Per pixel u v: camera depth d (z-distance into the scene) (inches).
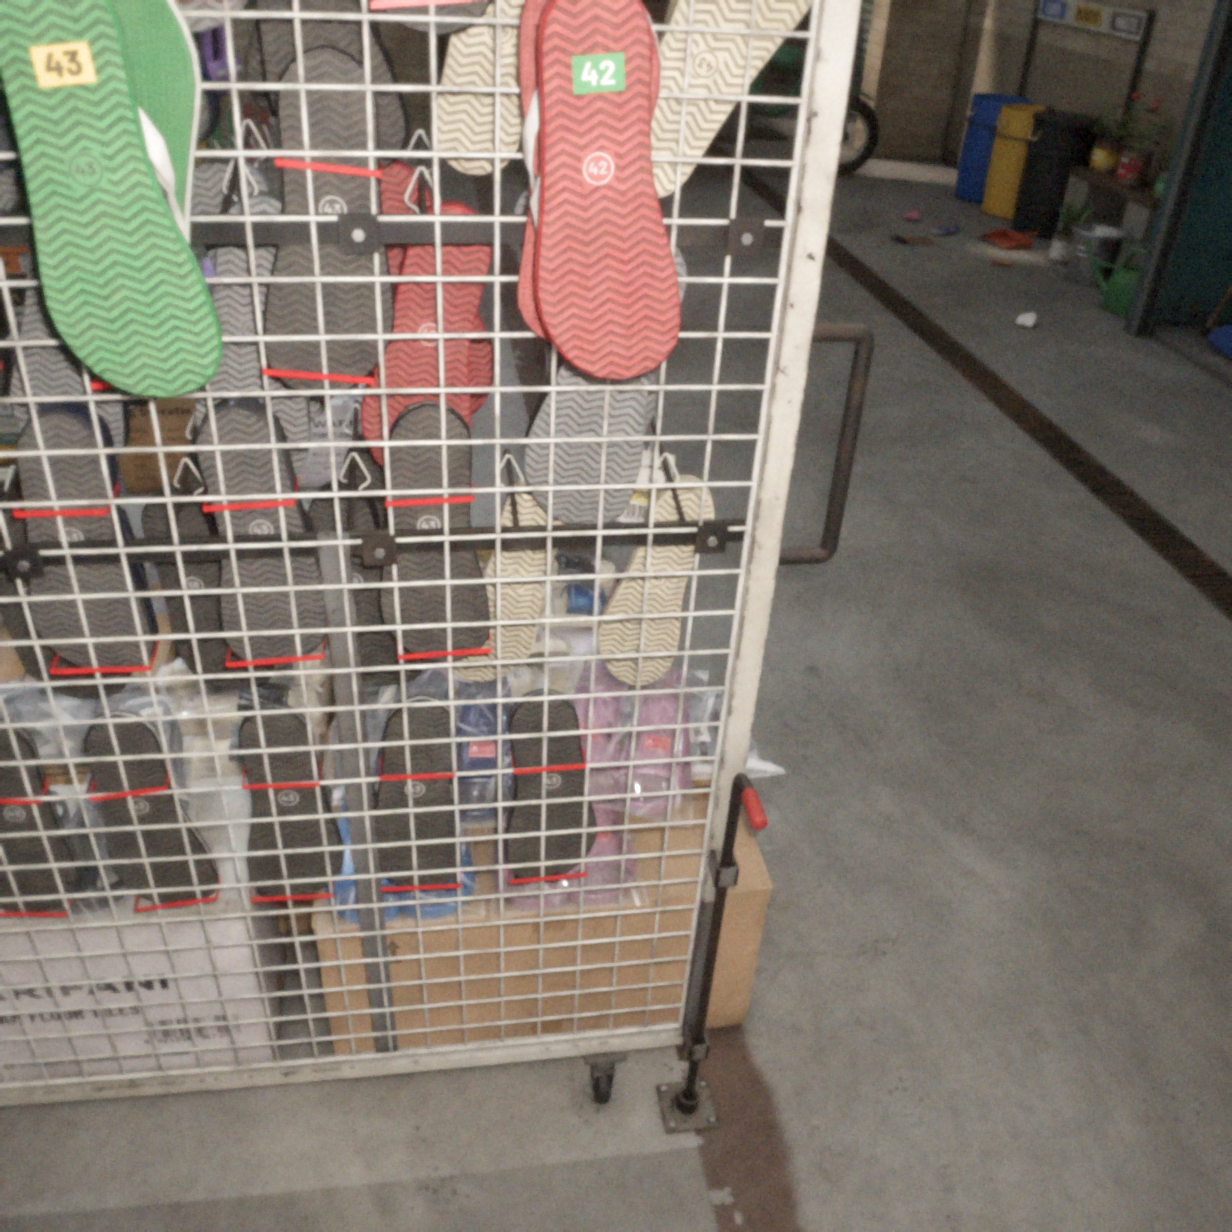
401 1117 62.13
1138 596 115.49
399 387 42.36
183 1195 57.38
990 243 238.96
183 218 30.61
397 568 43.32
